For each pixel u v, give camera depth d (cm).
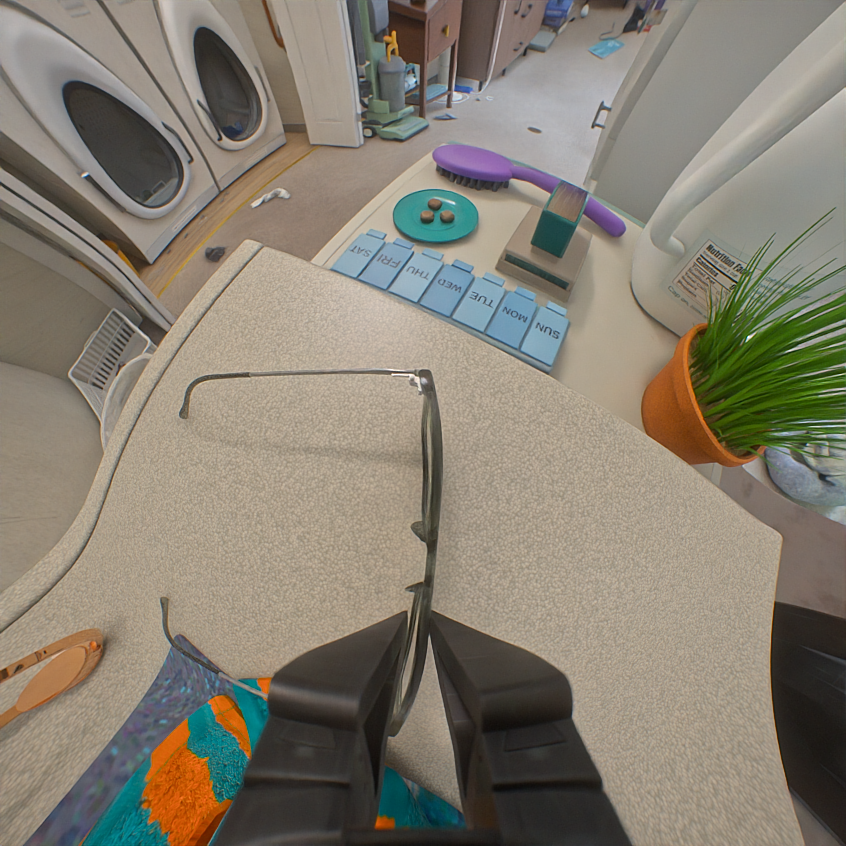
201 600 13.8
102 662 12.4
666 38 43.3
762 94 16.2
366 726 7.3
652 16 55.6
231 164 140.2
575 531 14.9
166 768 10.5
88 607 13.2
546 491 15.4
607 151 59.1
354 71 108.5
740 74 43.9
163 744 10.9
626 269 31.4
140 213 108.1
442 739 12.0
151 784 10.3
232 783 10.6
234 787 10.5
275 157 160.3
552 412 16.4
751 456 17.4
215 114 137.8
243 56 110.8
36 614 13.1
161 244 134.5
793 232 15.1
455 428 16.2
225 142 122.5
